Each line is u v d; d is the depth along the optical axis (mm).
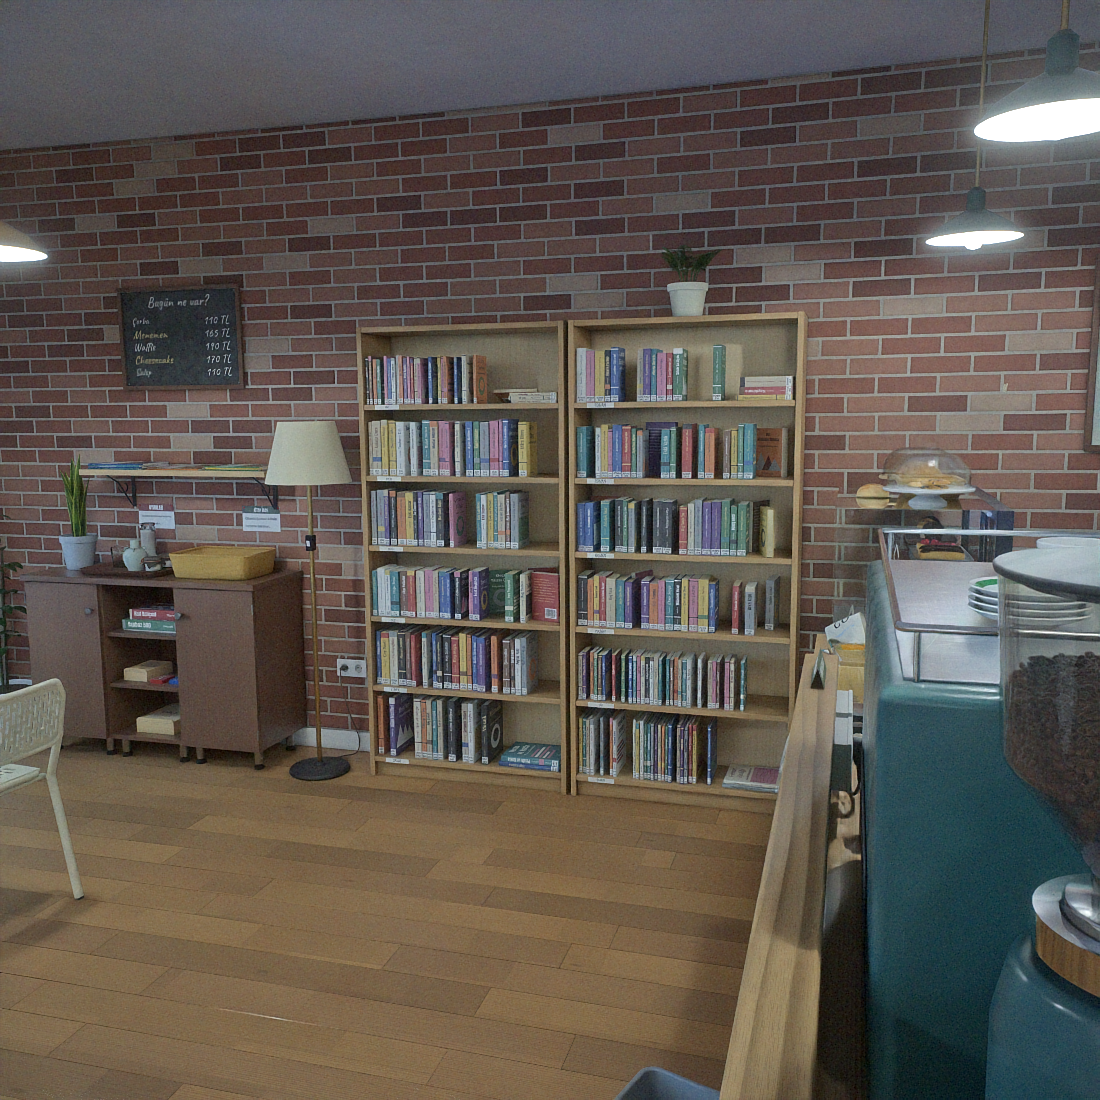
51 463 5213
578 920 3268
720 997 2843
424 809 4182
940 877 845
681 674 4137
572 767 4294
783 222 4061
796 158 4016
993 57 3783
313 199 4620
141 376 4982
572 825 4007
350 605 4832
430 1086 2487
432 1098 2444
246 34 3510
